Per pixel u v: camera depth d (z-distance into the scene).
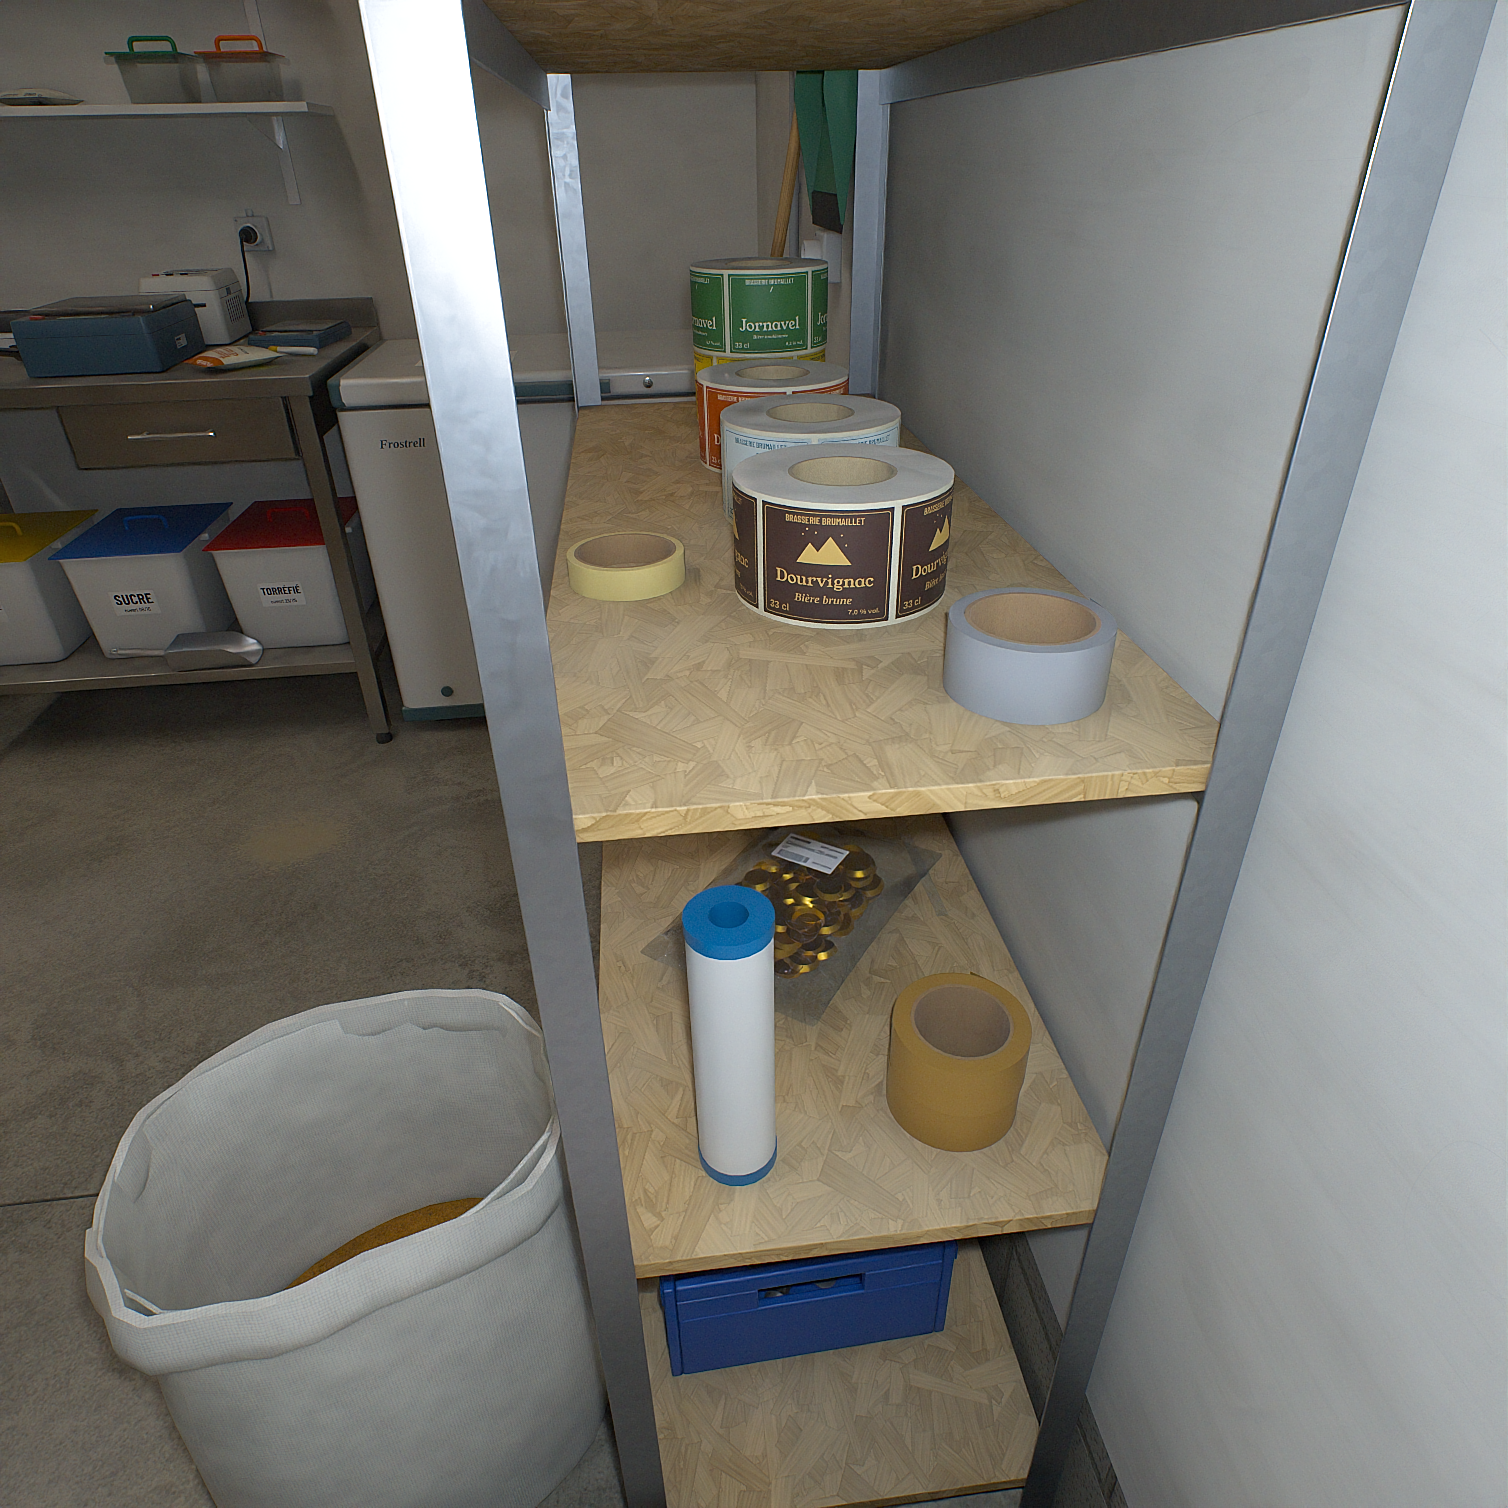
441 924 1.885
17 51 2.220
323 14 2.249
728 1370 1.070
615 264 2.577
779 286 1.122
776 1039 0.908
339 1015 0.979
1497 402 0.399
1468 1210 0.446
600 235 2.539
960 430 1.070
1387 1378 0.508
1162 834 0.698
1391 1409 0.507
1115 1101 0.808
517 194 2.472
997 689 0.588
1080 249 0.755
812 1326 1.043
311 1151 1.043
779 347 1.155
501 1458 0.943
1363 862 0.497
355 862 2.057
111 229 2.411
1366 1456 0.529
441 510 2.217
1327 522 0.479
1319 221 0.494
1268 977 0.585
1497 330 0.397
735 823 0.534
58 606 2.367
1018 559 0.831
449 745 2.461
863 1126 0.825
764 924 0.668
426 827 2.160
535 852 0.524
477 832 2.140
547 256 2.550
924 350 1.180
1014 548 0.854
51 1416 1.154
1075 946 0.865
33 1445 1.128
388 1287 0.764
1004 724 0.594
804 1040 0.906
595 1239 0.698
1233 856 0.583
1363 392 0.448
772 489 0.701
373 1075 1.031
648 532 0.832
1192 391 0.618
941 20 0.769
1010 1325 1.136
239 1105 0.956
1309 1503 0.584
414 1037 1.021
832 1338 1.061
